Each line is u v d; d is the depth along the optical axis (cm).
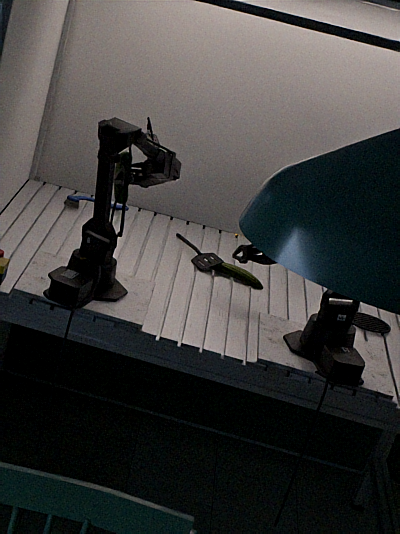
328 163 113.4
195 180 392.1
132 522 215.9
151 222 391.4
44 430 423.2
